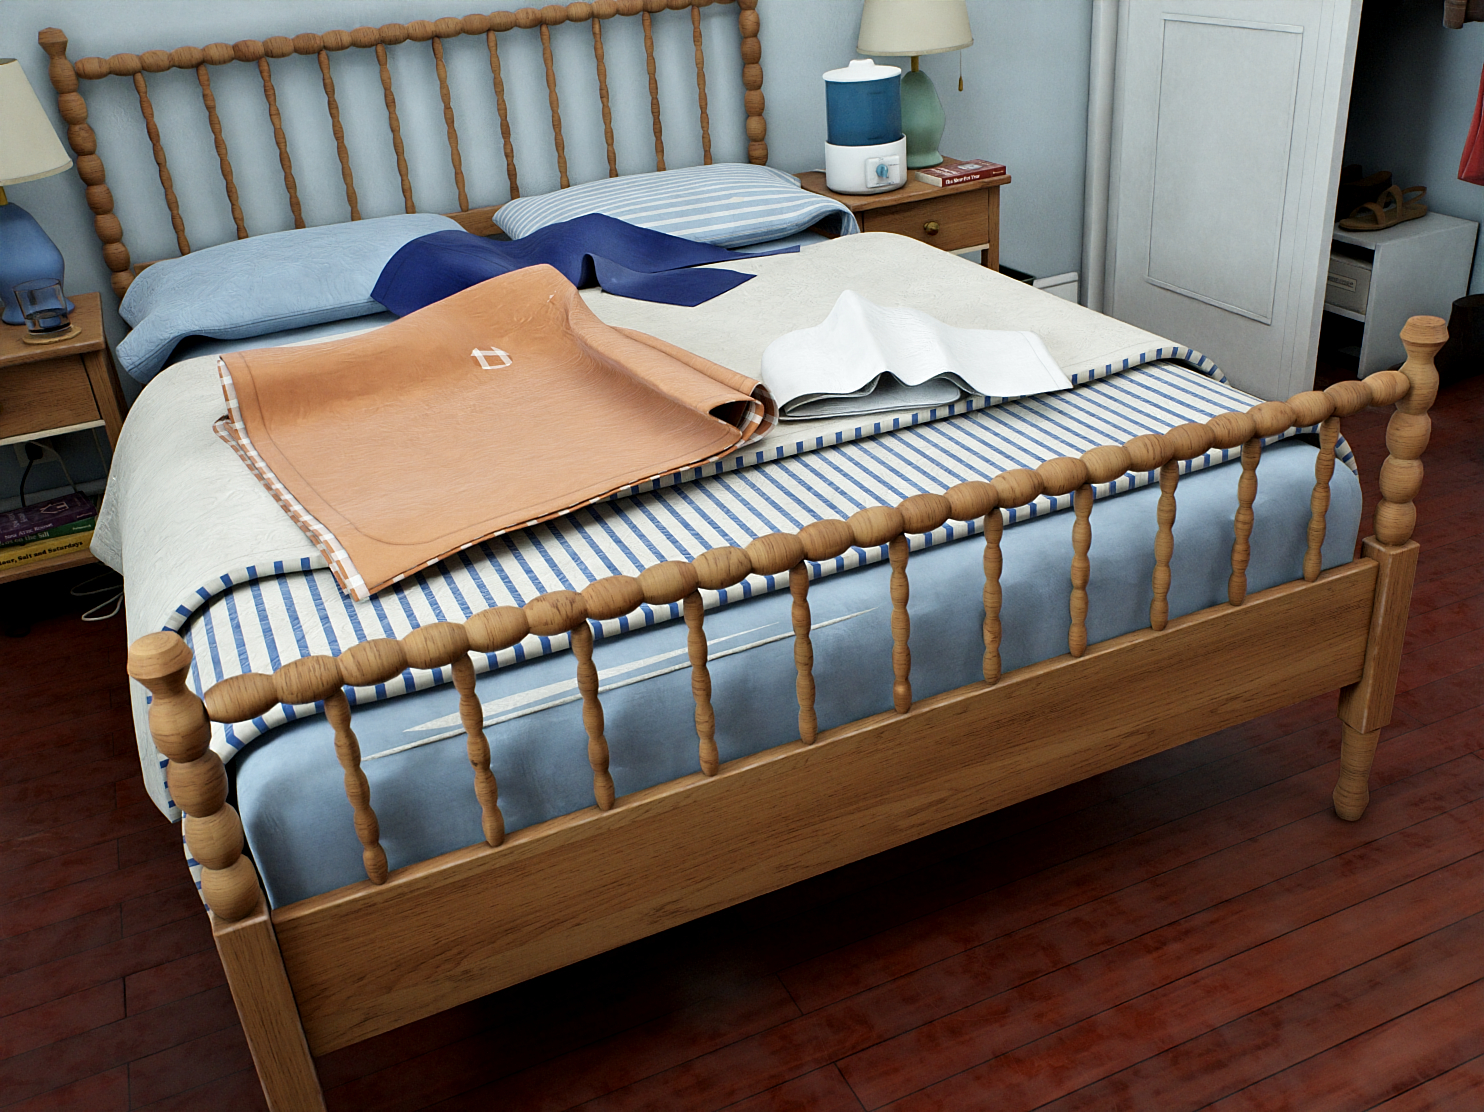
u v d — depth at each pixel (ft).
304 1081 4.553
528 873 4.649
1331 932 5.844
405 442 6.025
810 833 5.107
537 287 6.931
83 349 8.268
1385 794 6.620
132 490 6.426
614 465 5.595
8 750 7.851
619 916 4.888
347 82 9.540
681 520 5.466
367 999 4.583
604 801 4.668
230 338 8.146
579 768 4.672
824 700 5.011
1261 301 10.735
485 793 4.457
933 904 6.164
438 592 5.070
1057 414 6.153
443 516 5.268
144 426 6.902
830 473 5.765
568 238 8.809
